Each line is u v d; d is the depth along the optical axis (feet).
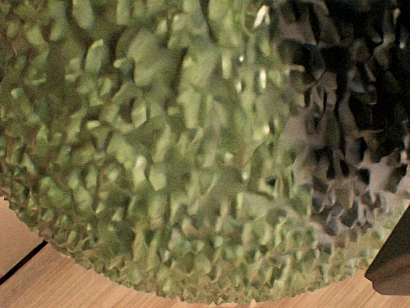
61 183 0.313
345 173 0.289
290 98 0.263
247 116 0.265
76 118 0.290
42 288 1.041
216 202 0.298
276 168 0.287
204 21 0.249
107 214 0.318
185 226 0.307
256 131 0.270
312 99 0.267
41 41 0.285
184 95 0.264
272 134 0.271
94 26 0.267
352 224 0.314
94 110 0.284
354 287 0.991
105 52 0.269
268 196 0.295
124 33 0.258
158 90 0.269
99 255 0.351
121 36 0.259
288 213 0.304
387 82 0.271
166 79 0.266
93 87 0.279
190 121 0.268
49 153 0.311
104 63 0.272
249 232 0.311
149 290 0.361
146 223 0.314
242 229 0.307
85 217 0.323
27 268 1.061
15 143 0.322
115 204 0.313
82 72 0.279
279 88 0.262
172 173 0.291
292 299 0.992
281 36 0.250
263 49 0.250
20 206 0.359
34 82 0.292
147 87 0.269
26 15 0.288
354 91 0.267
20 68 0.298
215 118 0.270
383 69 0.265
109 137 0.287
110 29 0.264
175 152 0.282
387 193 0.315
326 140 0.280
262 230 0.307
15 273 1.060
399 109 0.280
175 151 0.282
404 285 0.262
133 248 0.325
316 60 0.255
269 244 0.315
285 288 0.365
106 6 0.257
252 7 0.240
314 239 0.316
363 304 0.976
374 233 0.334
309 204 0.298
